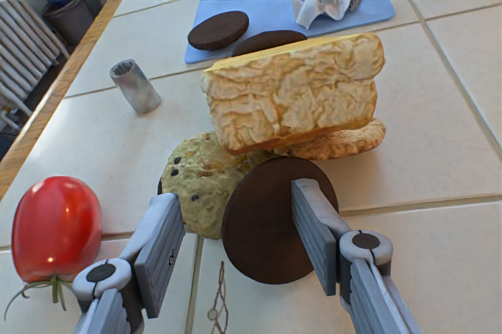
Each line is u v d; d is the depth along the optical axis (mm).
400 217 192
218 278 198
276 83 135
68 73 426
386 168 215
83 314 92
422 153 215
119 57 417
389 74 269
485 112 222
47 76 2204
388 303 79
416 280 169
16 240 192
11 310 222
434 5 312
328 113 142
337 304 172
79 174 293
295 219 160
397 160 216
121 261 104
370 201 203
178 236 151
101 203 263
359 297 91
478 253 169
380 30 313
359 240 103
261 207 165
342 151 182
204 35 351
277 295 183
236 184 190
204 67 352
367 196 206
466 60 256
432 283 166
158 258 118
